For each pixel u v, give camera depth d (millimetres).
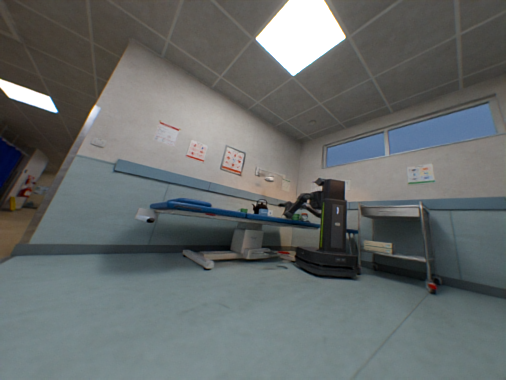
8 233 1848
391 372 478
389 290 1235
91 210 1396
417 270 1716
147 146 1707
